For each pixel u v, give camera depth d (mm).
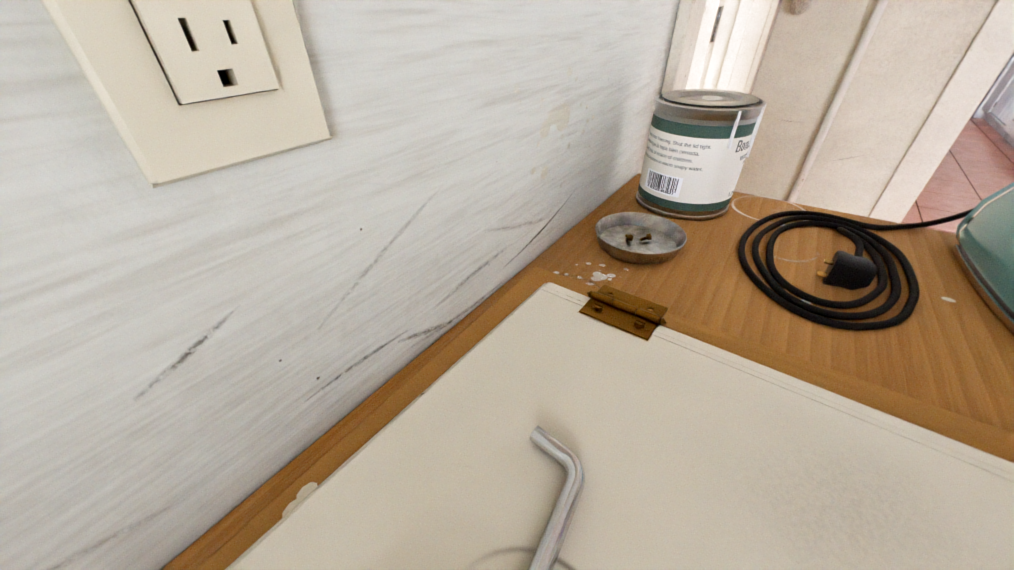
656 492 180
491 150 279
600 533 166
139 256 137
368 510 176
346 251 207
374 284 231
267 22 139
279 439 213
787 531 165
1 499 129
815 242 403
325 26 161
